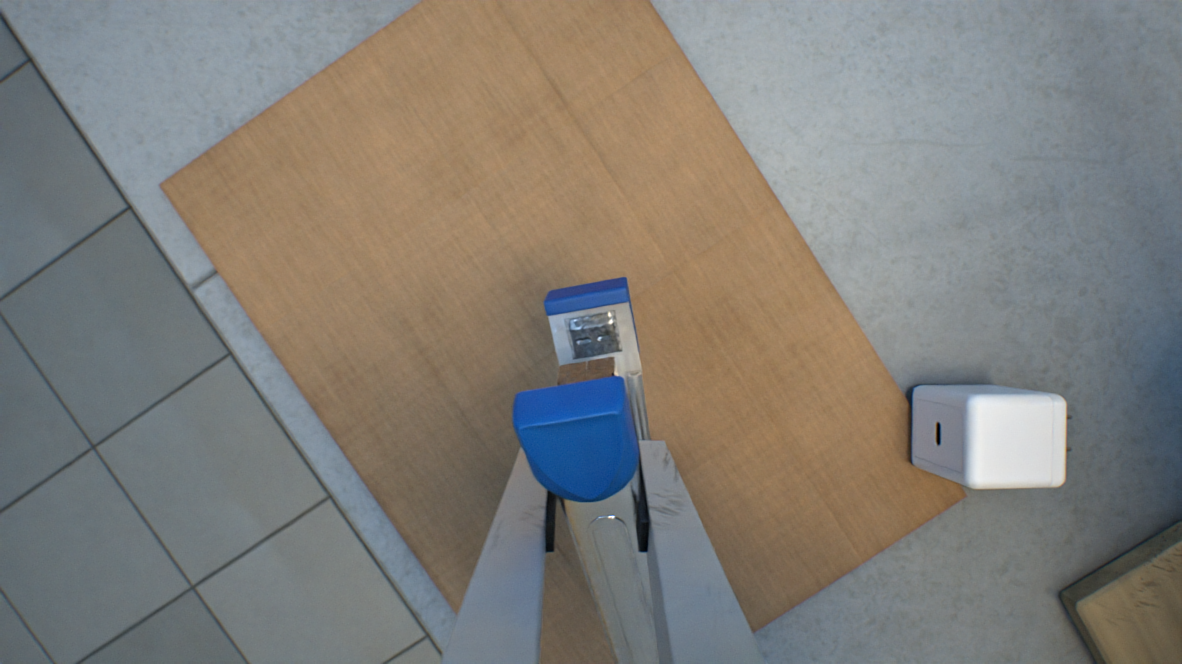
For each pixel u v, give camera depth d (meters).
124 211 1.163
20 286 1.171
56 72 0.283
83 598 1.204
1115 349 0.290
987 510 0.294
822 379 0.287
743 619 0.125
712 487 0.290
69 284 1.169
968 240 0.287
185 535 1.197
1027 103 0.283
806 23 0.282
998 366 0.290
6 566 1.201
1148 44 0.282
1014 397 0.249
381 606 1.204
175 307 1.171
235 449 1.187
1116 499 0.294
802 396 0.288
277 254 0.285
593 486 0.148
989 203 0.286
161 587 1.203
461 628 0.121
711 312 0.286
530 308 0.286
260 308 0.286
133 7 0.282
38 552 1.199
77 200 1.160
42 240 1.165
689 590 0.131
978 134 0.284
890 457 0.289
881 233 0.287
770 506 0.291
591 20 0.278
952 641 0.298
